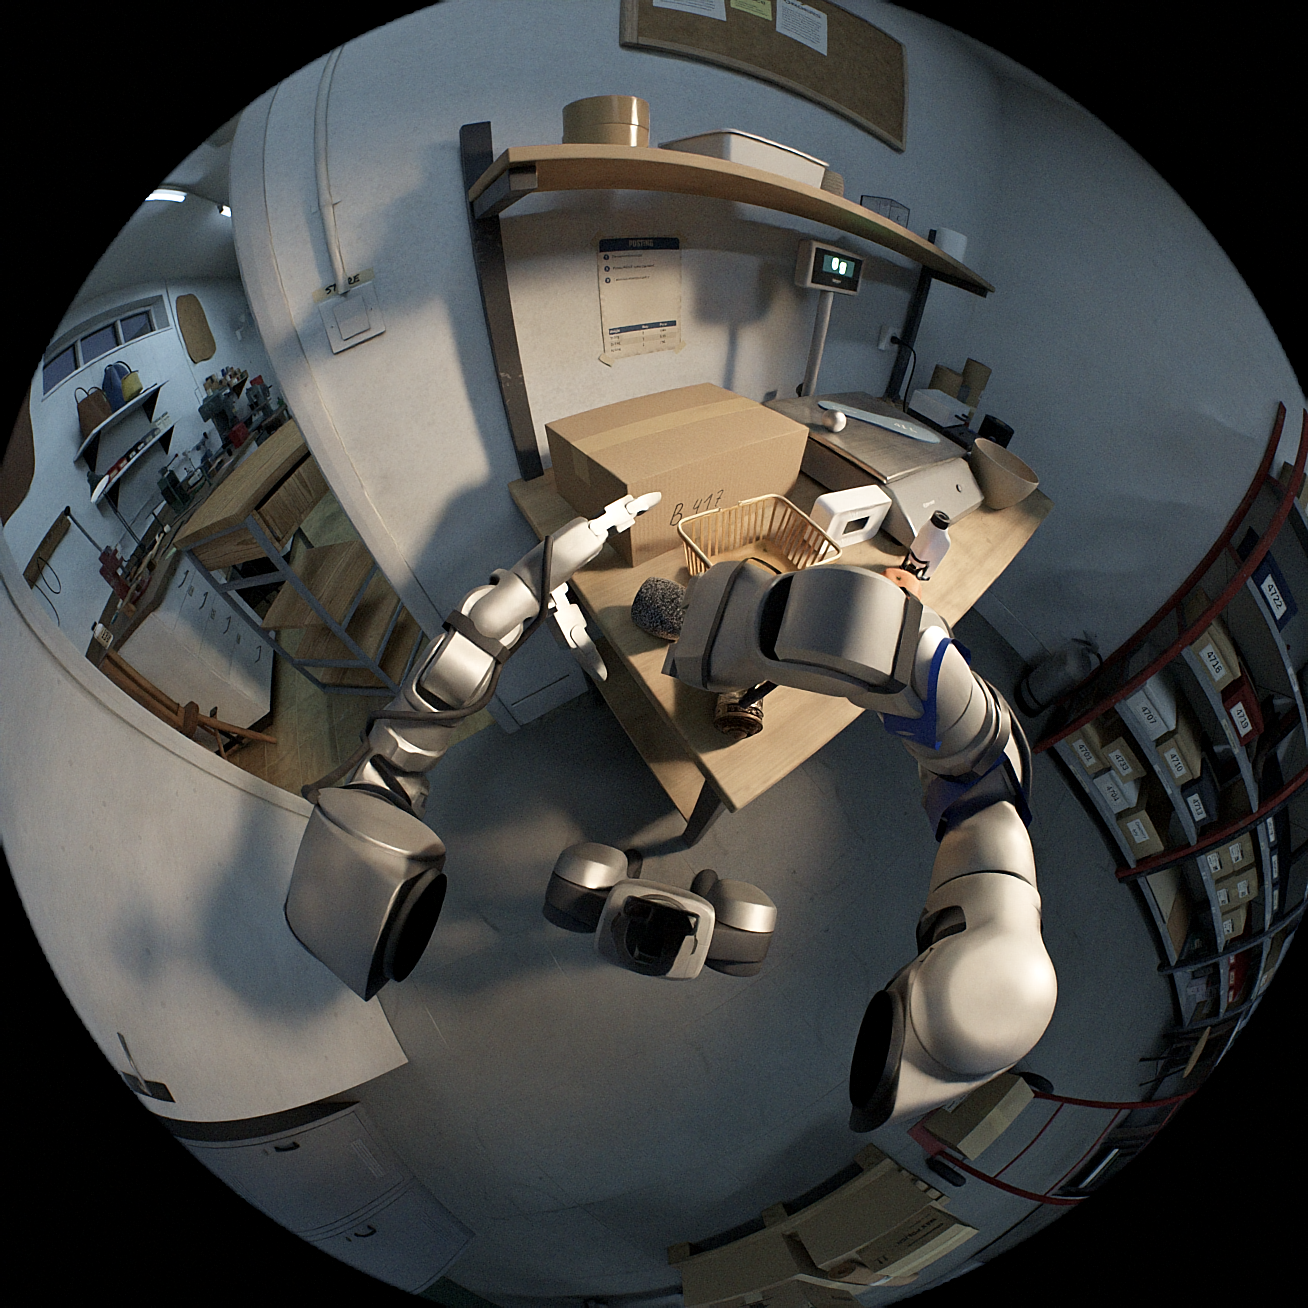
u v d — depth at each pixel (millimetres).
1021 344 816
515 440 589
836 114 223
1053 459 973
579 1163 484
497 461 638
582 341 545
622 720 1005
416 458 538
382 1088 533
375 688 1401
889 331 811
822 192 269
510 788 1204
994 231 549
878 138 274
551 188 267
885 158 330
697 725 403
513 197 209
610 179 257
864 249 576
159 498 917
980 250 635
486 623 282
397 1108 496
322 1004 521
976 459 632
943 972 94
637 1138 562
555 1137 544
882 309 763
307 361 307
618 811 1175
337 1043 458
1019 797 198
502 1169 422
